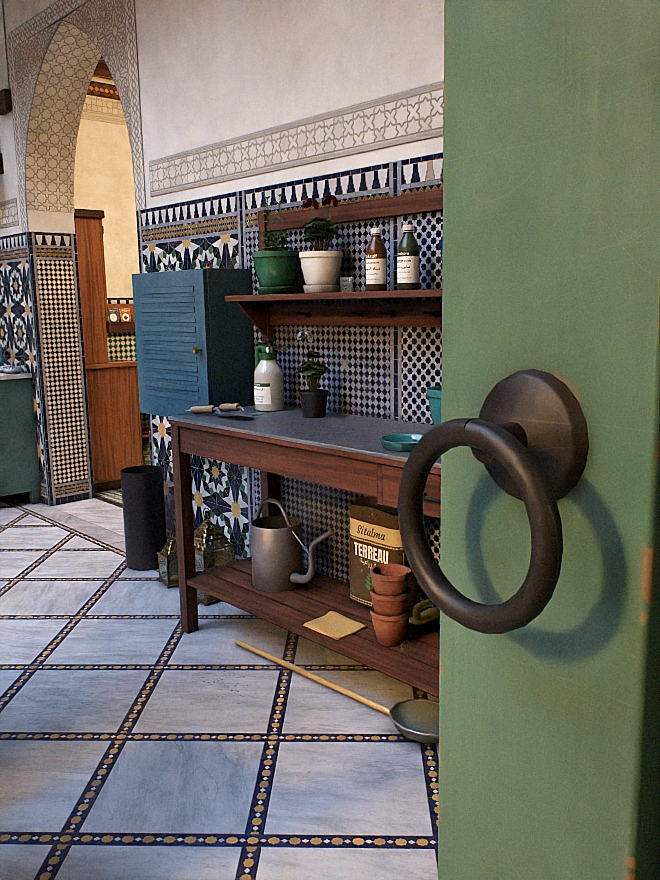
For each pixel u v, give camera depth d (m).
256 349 3.089
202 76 3.316
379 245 2.560
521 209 0.339
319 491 3.108
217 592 2.890
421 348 2.629
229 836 1.899
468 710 0.403
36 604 3.406
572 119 0.313
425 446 0.344
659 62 0.280
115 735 2.355
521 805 0.380
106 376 5.346
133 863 1.813
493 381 0.363
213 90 3.273
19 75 4.585
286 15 2.898
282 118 2.986
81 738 2.342
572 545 0.337
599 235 0.309
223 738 2.328
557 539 0.296
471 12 0.349
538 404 0.332
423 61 2.474
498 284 0.354
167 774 2.154
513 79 0.334
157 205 3.699
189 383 3.259
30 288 4.864
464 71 0.356
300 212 2.949
